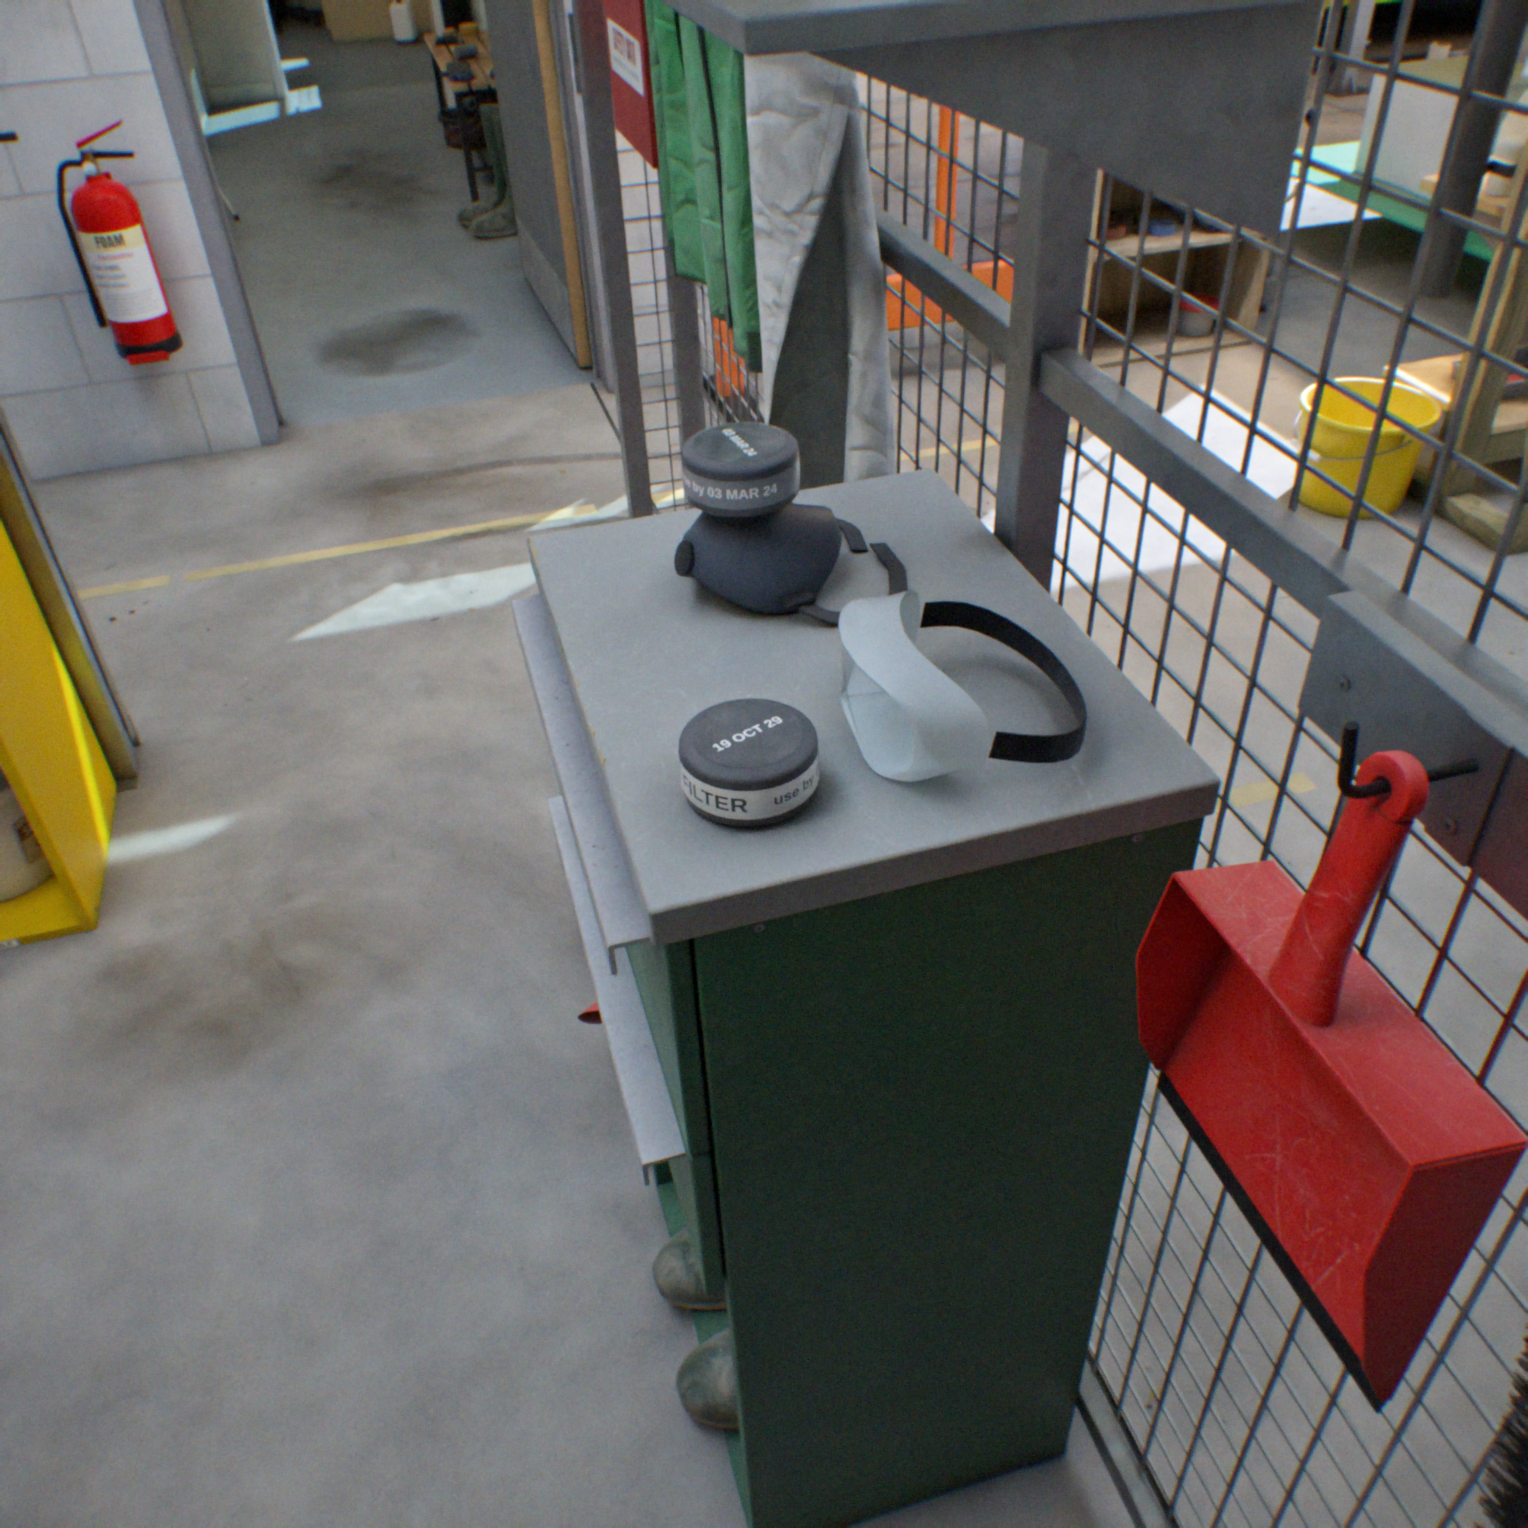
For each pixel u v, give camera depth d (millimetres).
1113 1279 1265
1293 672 2505
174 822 2284
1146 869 864
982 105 592
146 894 2141
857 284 1197
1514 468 3131
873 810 811
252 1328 1541
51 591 2144
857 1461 1260
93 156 2940
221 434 3477
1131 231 3663
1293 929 637
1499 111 2540
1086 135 614
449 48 5662
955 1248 1079
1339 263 4335
